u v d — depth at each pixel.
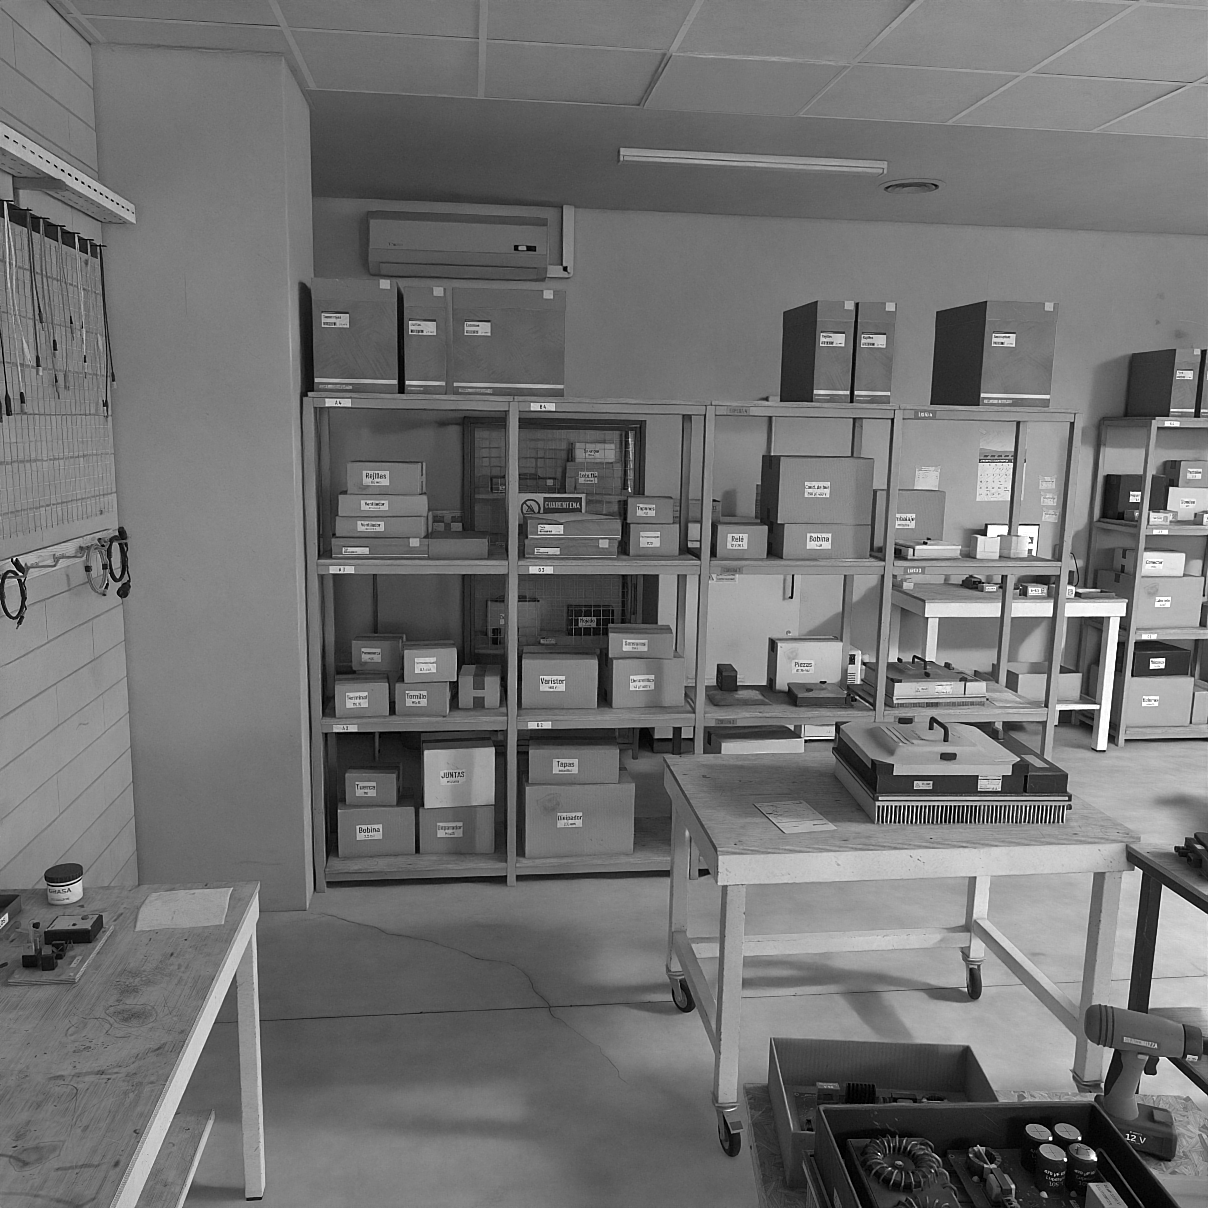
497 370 3.899
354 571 3.885
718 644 5.759
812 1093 1.619
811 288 6.001
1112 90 3.639
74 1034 1.784
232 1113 2.774
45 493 2.996
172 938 2.117
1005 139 4.261
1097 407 6.322
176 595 3.675
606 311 5.887
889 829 2.659
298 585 3.725
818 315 3.942
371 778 4.168
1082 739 6.297
